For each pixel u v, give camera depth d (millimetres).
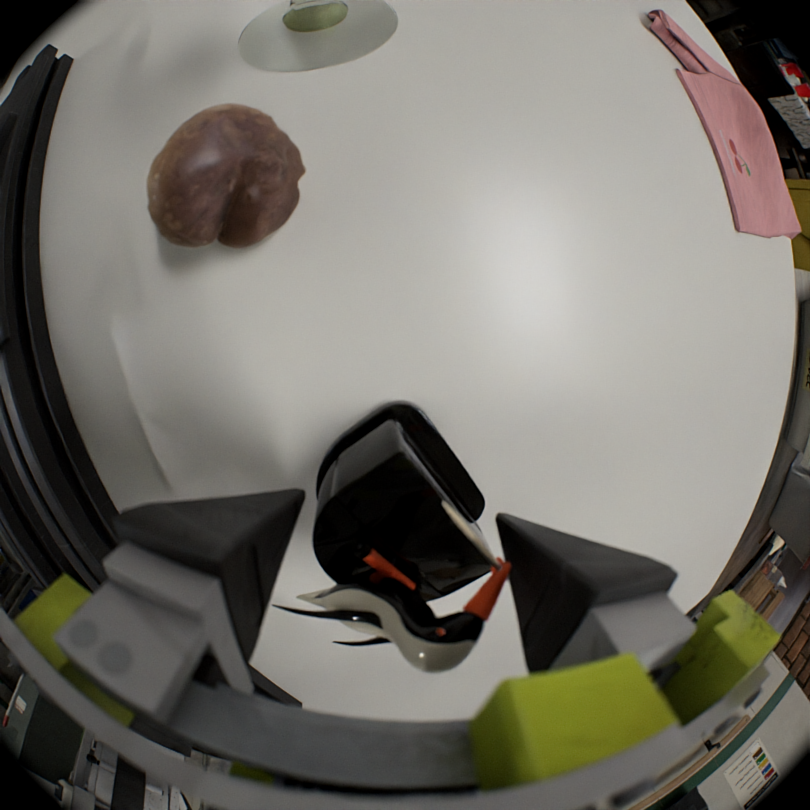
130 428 118
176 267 100
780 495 381
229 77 68
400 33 70
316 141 91
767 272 138
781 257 135
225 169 63
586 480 166
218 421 125
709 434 179
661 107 87
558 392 143
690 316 140
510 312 127
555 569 60
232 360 118
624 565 53
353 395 130
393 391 132
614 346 139
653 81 77
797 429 248
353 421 134
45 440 83
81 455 110
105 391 110
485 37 73
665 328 140
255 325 115
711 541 258
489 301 124
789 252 134
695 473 191
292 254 108
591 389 145
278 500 82
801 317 202
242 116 57
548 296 127
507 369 135
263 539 62
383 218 108
